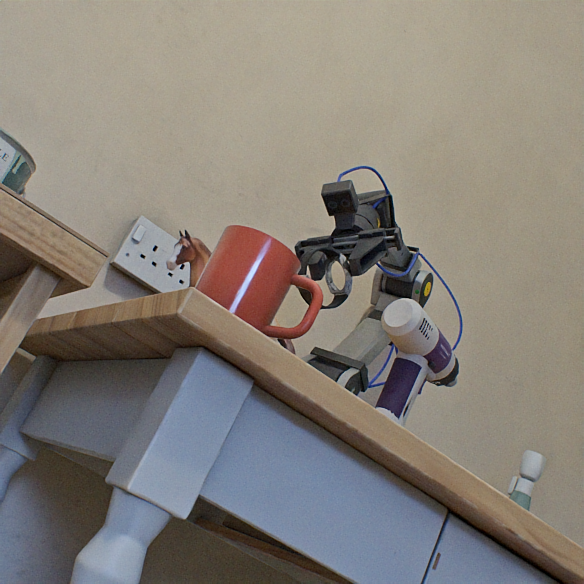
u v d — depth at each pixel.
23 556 1.241
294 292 1.503
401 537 0.817
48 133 1.309
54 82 1.321
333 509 0.782
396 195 1.635
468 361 1.689
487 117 1.769
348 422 0.735
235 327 0.689
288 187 1.515
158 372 0.820
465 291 1.701
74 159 1.326
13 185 1.079
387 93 1.644
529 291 1.788
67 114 1.327
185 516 0.690
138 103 1.386
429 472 0.774
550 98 1.865
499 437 1.712
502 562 0.875
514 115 1.808
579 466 1.814
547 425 1.779
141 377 0.852
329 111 1.573
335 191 1.134
